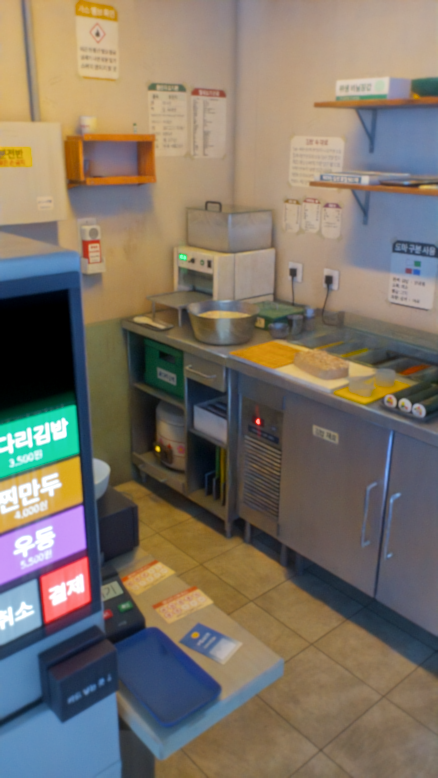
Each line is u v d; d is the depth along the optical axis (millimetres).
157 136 2908
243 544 2847
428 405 1981
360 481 2171
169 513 3075
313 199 2916
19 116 2493
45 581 750
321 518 2351
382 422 2034
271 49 2904
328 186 2489
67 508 745
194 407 2858
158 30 2772
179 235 3137
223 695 937
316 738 1933
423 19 2359
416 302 2643
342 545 2302
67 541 755
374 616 2428
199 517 3045
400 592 2150
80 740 840
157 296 3058
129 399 3197
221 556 2765
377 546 2180
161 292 3160
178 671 975
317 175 2532
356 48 2587
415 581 2092
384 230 2680
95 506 775
